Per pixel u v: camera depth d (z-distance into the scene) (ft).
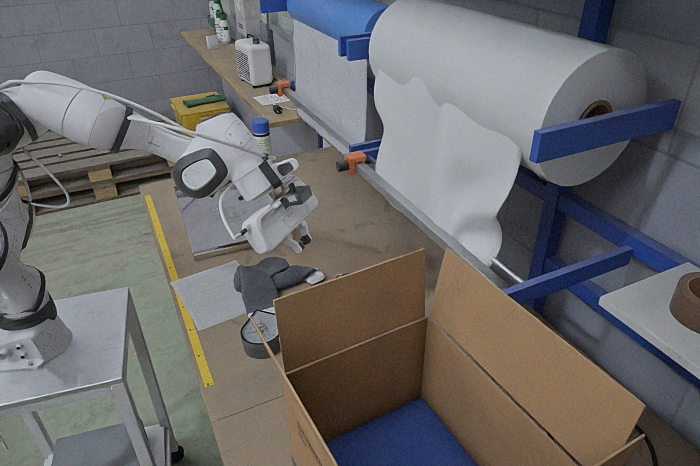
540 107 2.779
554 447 2.545
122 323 4.842
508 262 5.099
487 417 3.005
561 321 4.623
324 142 8.348
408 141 4.024
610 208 3.850
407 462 3.278
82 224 11.556
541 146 2.649
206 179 3.375
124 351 4.565
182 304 4.708
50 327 4.442
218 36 12.305
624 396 2.197
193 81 14.658
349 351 3.098
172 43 13.960
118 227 11.430
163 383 7.759
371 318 3.099
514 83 2.946
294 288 4.878
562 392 2.474
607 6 3.321
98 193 12.248
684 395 3.670
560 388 2.481
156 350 8.324
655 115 2.928
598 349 4.304
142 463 4.864
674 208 3.394
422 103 3.756
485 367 2.915
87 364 4.424
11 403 4.101
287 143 10.736
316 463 2.765
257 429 3.600
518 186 4.700
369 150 4.900
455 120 3.443
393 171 4.461
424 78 3.661
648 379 3.919
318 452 2.659
